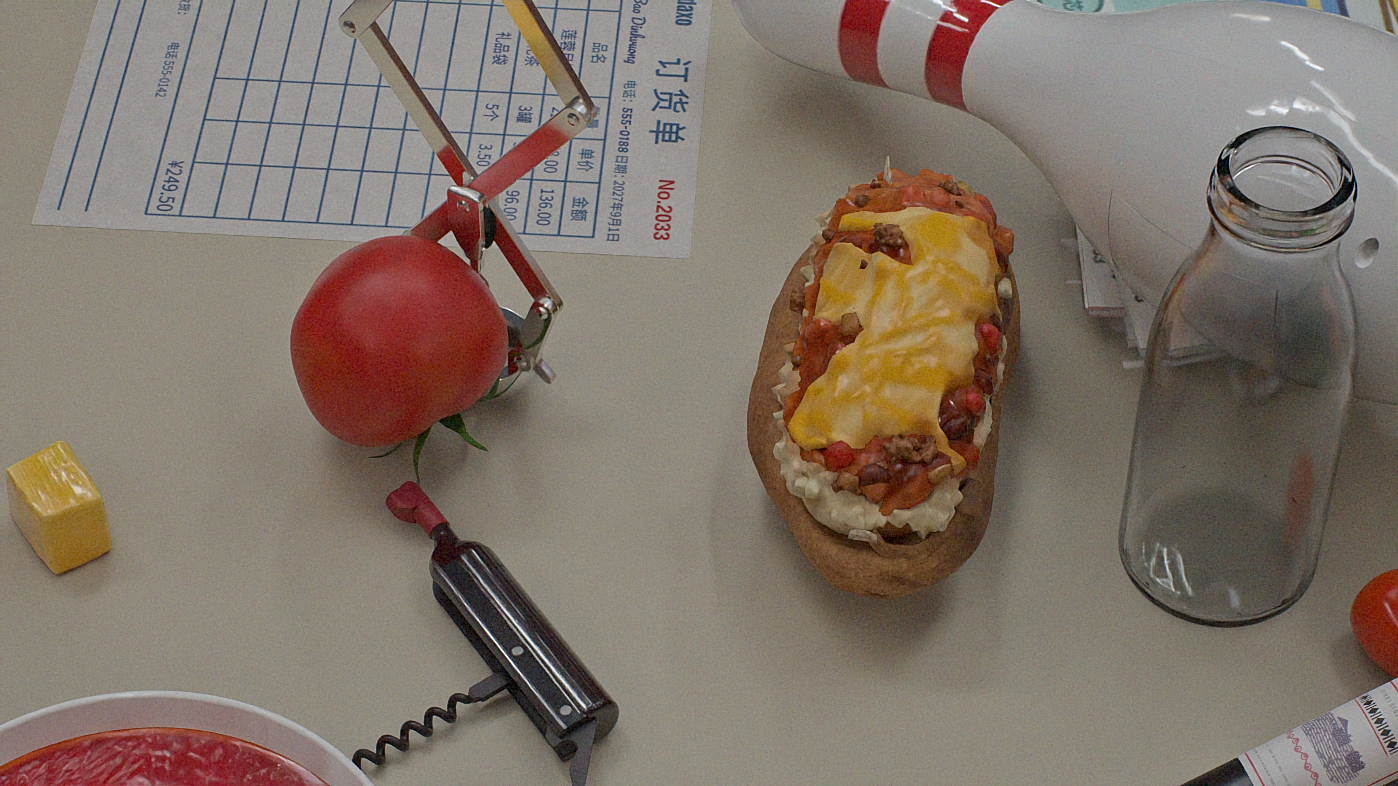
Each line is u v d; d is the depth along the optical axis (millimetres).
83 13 1056
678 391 940
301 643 872
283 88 1031
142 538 897
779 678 866
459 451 922
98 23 1052
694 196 998
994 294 878
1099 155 893
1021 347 955
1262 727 856
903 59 965
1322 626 881
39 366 943
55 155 1007
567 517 905
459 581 868
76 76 1034
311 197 995
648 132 1019
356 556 894
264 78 1034
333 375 876
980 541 867
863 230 888
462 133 1017
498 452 922
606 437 927
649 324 959
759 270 976
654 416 933
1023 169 1009
